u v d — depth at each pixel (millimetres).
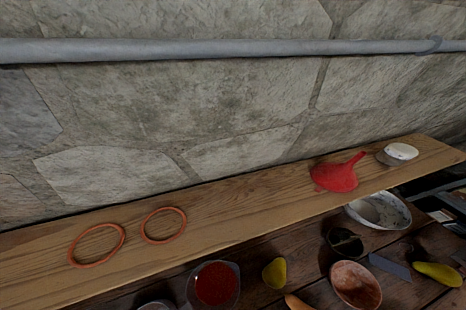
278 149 351
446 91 386
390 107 362
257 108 228
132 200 332
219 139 262
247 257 517
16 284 218
